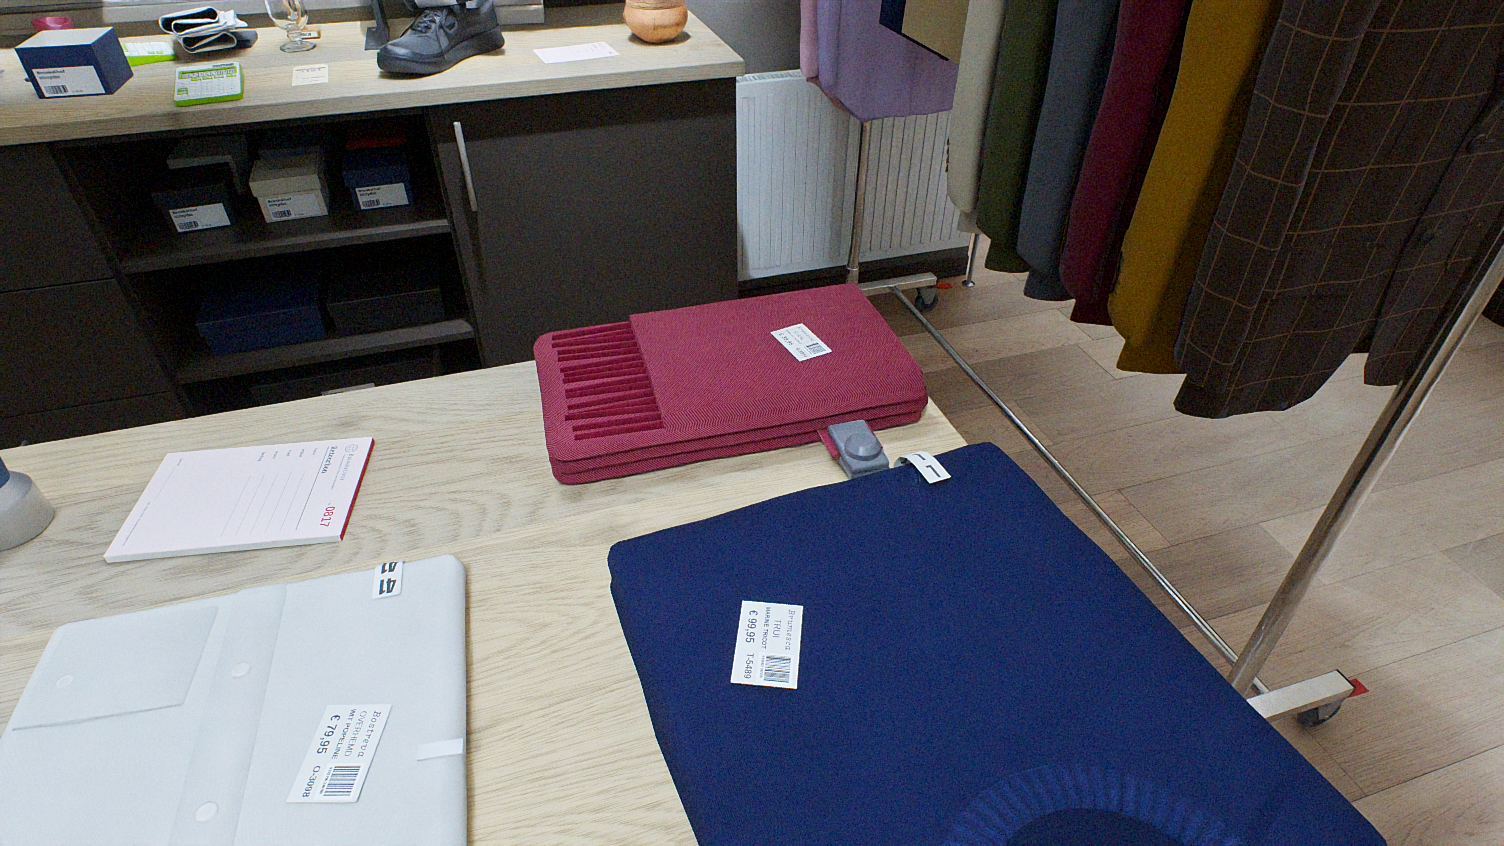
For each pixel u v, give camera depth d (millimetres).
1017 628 462
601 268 1837
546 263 1791
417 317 1855
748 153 2240
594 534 577
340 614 497
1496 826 1377
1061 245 1216
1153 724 420
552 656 499
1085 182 1060
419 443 653
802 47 1861
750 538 516
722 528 525
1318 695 1425
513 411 685
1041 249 1185
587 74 1574
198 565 555
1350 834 374
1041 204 1160
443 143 1586
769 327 698
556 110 1613
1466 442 2146
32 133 1366
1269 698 1420
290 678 462
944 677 436
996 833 369
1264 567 1815
